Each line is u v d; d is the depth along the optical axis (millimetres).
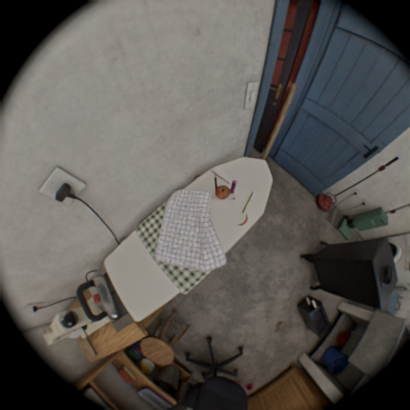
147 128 227
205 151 467
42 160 74
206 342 715
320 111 681
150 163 312
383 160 471
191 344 697
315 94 611
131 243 386
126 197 321
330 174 1000
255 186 481
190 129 327
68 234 189
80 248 249
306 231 1202
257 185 483
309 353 491
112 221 327
